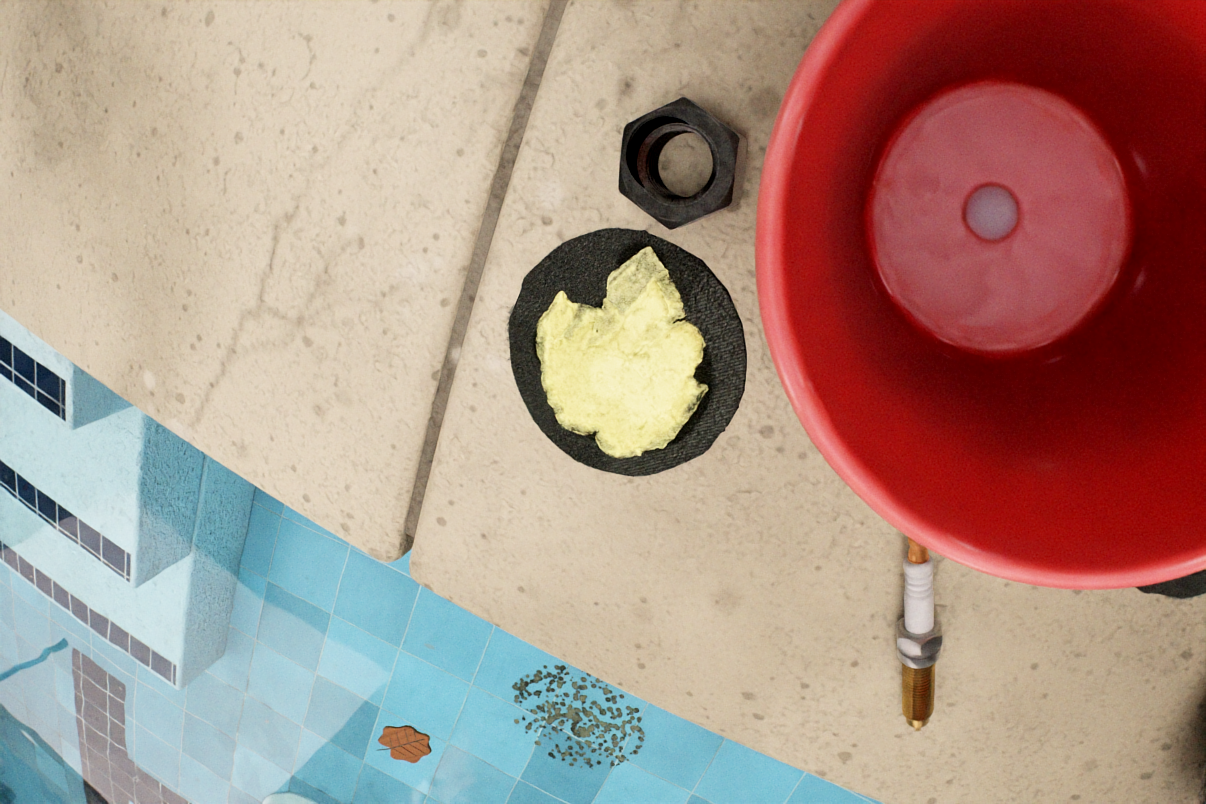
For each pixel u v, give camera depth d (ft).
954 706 0.700
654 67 0.597
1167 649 0.605
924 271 0.559
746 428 0.678
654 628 0.782
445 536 0.831
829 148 0.360
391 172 0.708
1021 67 0.464
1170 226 0.439
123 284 0.890
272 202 0.765
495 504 0.793
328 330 0.794
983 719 0.694
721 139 0.545
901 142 0.533
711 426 0.686
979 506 0.361
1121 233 0.496
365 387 0.802
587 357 0.698
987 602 0.654
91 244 0.891
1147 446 0.373
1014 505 0.366
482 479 0.788
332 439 0.842
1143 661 0.617
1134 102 0.413
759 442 0.678
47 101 0.843
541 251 0.684
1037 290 0.533
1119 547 0.319
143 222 0.842
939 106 0.514
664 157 0.621
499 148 0.678
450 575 0.848
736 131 0.587
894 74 0.391
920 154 0.531
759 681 0.763
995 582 0.646
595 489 0.748
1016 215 0.517
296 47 0.695
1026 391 0.501
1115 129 0.461
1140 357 0.441
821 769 0.778
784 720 0.770
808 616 0.719
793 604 0.720
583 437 0.731
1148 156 0.441
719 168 0.553
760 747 0.794
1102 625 0.622
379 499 0.848
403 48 0.661
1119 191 0.488
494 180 0.695
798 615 0.723
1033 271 0.529
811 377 0.335
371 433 0.819
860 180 0.517
